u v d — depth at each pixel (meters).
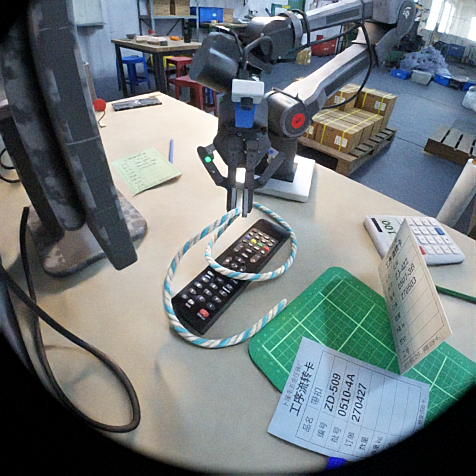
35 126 0.166
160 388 0.224
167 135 0.678
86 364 0.231
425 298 0.229
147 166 0.534
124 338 0.259
